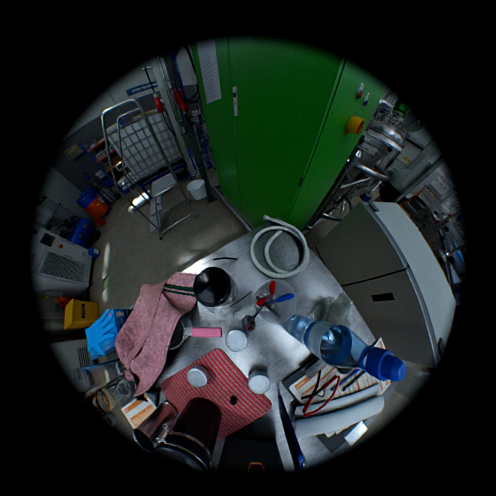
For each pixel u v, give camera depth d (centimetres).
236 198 110.9
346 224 52.3
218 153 82.3
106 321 19.0
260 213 86.2
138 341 21.4
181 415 11.0
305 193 50.2
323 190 60.0
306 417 13.3
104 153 122.6
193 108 192.5
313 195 57.8
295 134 26.8
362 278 46.9
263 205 75.7
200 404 14.9
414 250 27.3
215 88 29.9
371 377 15.5
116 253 142.7
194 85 131.7
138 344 20.3
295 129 25.3
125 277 123.4
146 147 115.7
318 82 9.8
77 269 90.3
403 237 30.7
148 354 17.9
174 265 132.5
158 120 92.6
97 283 115.5
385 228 32.6
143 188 167.6
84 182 138.1
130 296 111.6
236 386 19.5
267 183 57.9
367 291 43.7
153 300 28.0
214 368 21.7
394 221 35.4
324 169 39.9
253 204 87.5
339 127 20.7
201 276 21.2
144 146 112.1
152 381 15.0
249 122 36.4
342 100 12.0
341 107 14.0
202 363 22.2
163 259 136.4
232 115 39.5
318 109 15.6
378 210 36.5
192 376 18.1
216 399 17.4
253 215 99.4
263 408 16.2
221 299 19.3
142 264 133.1
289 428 8.4
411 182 31.3
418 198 167.4
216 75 22.4
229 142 59.4
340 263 63.3
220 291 20.0
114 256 140.0
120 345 17.0
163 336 20.1
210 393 18.2
